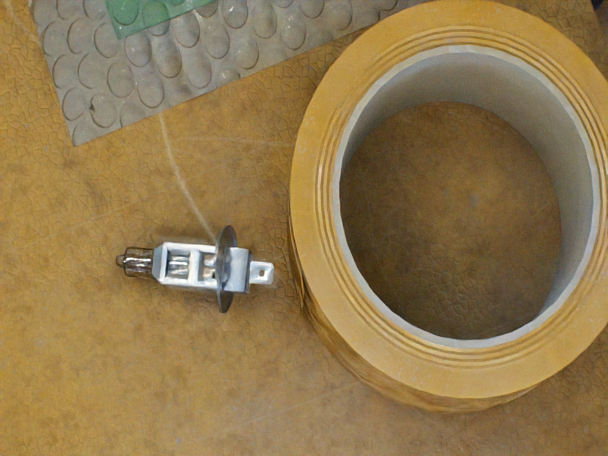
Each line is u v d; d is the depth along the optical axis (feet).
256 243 1.587
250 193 1.596
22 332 1.566
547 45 1.467
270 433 1.554
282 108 1.612
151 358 1.564
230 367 1.565
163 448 1.549
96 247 1.582
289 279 1.582
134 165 1.598
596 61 1.629
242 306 1.576
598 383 1.571
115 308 1.572
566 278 1.486
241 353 1.567
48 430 1.550
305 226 1.432
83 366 1.561
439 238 1.593
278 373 1.565
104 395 1.557
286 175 1.600
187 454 1.549
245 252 1.529
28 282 1.575
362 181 1.601
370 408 1.561
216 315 1.573
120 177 1.595
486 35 1.467
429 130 1.612
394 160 1.606
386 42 1.464
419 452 1.555
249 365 1.566
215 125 1.607
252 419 1.556
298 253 1.427
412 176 1.603
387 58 1.461
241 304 1.576
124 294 1.575
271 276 1.525
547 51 1.466
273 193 1.597
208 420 1.555
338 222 1.432
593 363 1.574
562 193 1.576
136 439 1.550
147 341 1.567
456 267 1.588
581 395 1.569
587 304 1.425
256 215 1.592
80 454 1.546
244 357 1.567
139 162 1.599
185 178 1.597
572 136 1.476
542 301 1.584
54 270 1.577
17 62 1.614
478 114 1.616
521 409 1.565
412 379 1.410
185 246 1.545
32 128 1.602
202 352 1.567
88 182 1.594
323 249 1.428
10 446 1.546
